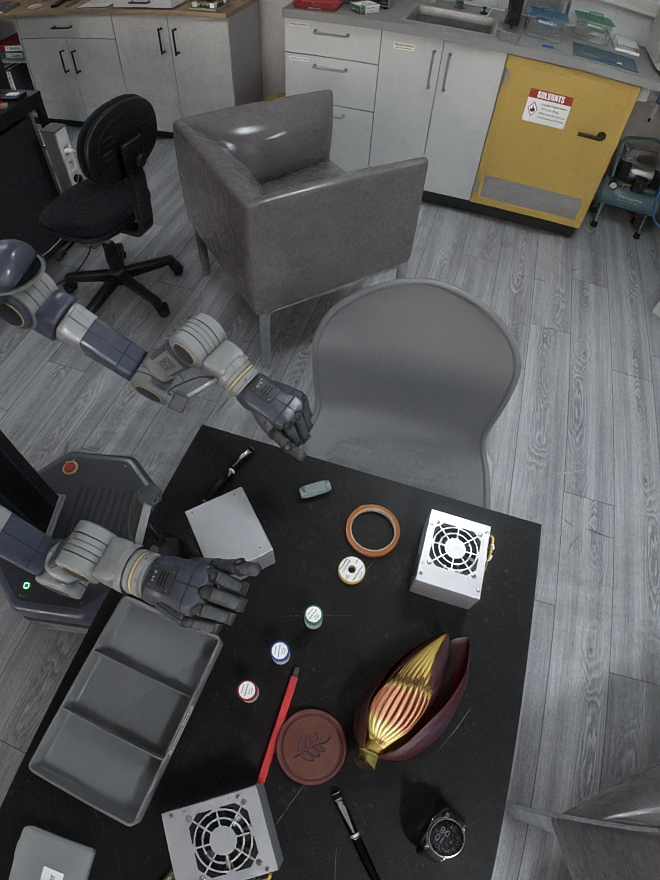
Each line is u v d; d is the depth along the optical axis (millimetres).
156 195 2714
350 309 1109
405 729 623
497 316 1048
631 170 2473
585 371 2099
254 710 695
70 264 2353
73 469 1438
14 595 1229
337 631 763
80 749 647
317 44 2206
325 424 1285
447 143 2415
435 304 1088
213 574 586
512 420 1933
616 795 906
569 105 2081
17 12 2546
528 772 1264
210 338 750
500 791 645
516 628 776
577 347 2179
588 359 2141
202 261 2265
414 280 1054
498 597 803
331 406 1285
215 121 1765
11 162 1938
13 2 2750
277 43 2776
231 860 537
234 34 2492
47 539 846
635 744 1301
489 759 668
